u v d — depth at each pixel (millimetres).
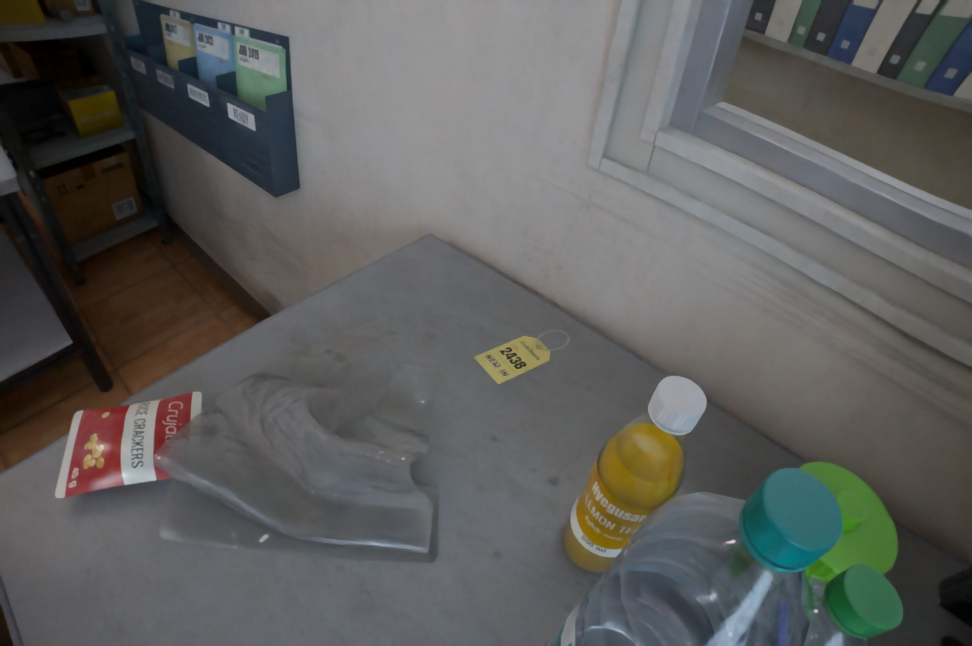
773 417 601
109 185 1709
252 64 989
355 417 540
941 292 397
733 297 570
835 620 215
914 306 419
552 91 599
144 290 1747
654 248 614
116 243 1783
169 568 390
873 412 503
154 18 1243
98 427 449
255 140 1016
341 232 1078
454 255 776
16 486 417
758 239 497
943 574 446
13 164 2096
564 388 601
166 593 374
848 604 208
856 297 448
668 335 659
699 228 560
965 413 433
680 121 533
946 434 453
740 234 508
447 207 825
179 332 1612
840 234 437
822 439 564
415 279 724
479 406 569
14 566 366
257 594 388
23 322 1245
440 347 630
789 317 531
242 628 365
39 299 1321
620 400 596
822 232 454
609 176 607
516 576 430
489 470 510
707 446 556
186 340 1590
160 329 1612
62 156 1465
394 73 756
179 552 402
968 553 489
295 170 1072
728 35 471
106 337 1552
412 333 643
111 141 1574
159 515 424
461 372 604
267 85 984
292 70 926
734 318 582
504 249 786
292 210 1183
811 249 470
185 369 558
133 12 1337
